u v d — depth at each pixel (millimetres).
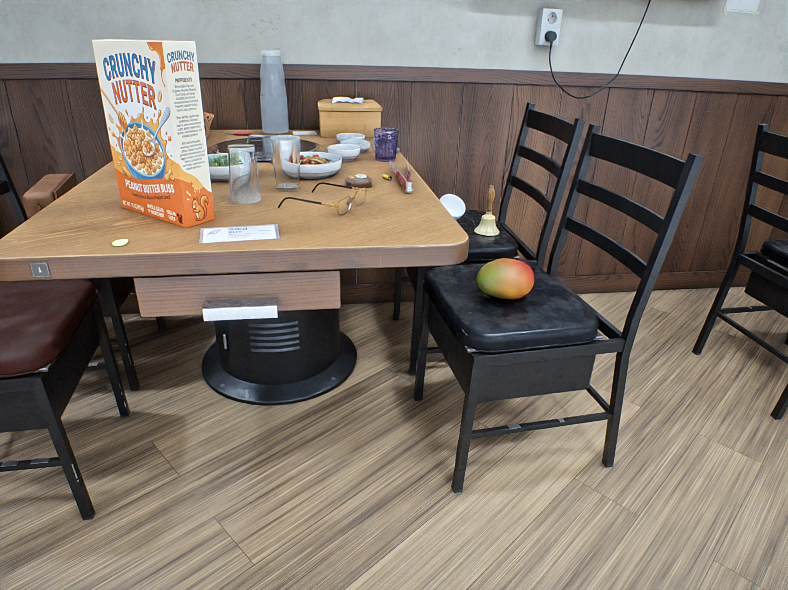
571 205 1515
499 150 2100
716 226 2417
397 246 892
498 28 1897
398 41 1865
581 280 2422
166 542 1193
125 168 981
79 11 1670
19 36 1672
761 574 1156
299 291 908
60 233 899
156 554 1164
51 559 1137
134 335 2000
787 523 1285
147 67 845
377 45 1860
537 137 2101
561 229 1546
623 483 1401
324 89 1899
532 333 1196
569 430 1590
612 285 2461
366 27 1829
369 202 1115
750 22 2024
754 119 2211
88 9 1672
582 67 2004
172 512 1270
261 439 1515
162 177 926
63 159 1860
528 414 1654
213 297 888
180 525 1237
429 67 1917
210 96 1849
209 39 1769
